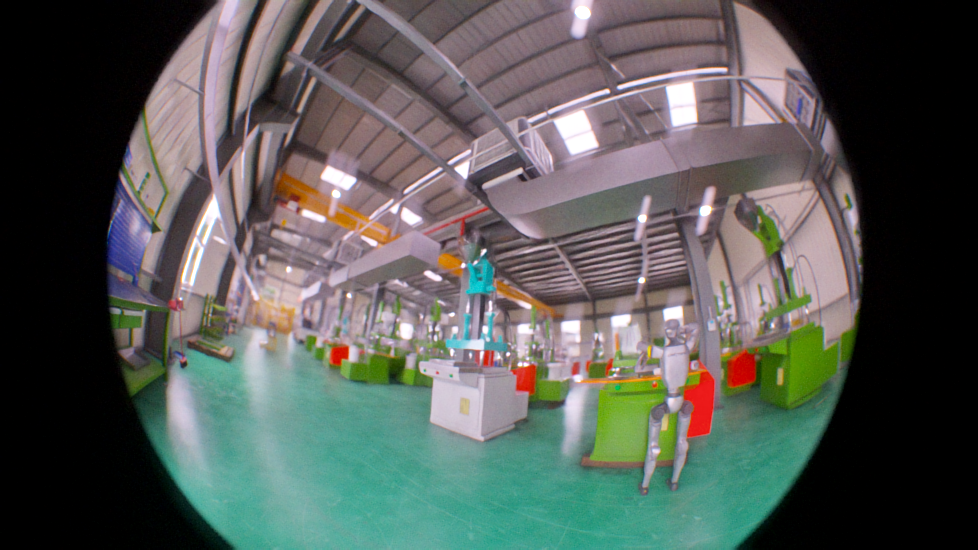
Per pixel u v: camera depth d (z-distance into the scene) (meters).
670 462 0.992
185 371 0.765
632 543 0.338
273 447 0.863
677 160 1.591
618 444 1.312
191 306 1.856
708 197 1.734
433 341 6.444
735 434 0.840
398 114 6.232
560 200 2.349
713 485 0.431
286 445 0.997
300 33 1.389
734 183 1.385
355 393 3.527
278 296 19.011
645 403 1.335
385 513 0.705
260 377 2.266
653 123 5.648
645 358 1.458
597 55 3.919
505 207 2.825
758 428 0.627
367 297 29.020
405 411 3.112
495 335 26.275
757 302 4.790
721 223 7.800
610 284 17.357
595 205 2.305
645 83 4.448
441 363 2.609
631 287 17.698
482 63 4.788
